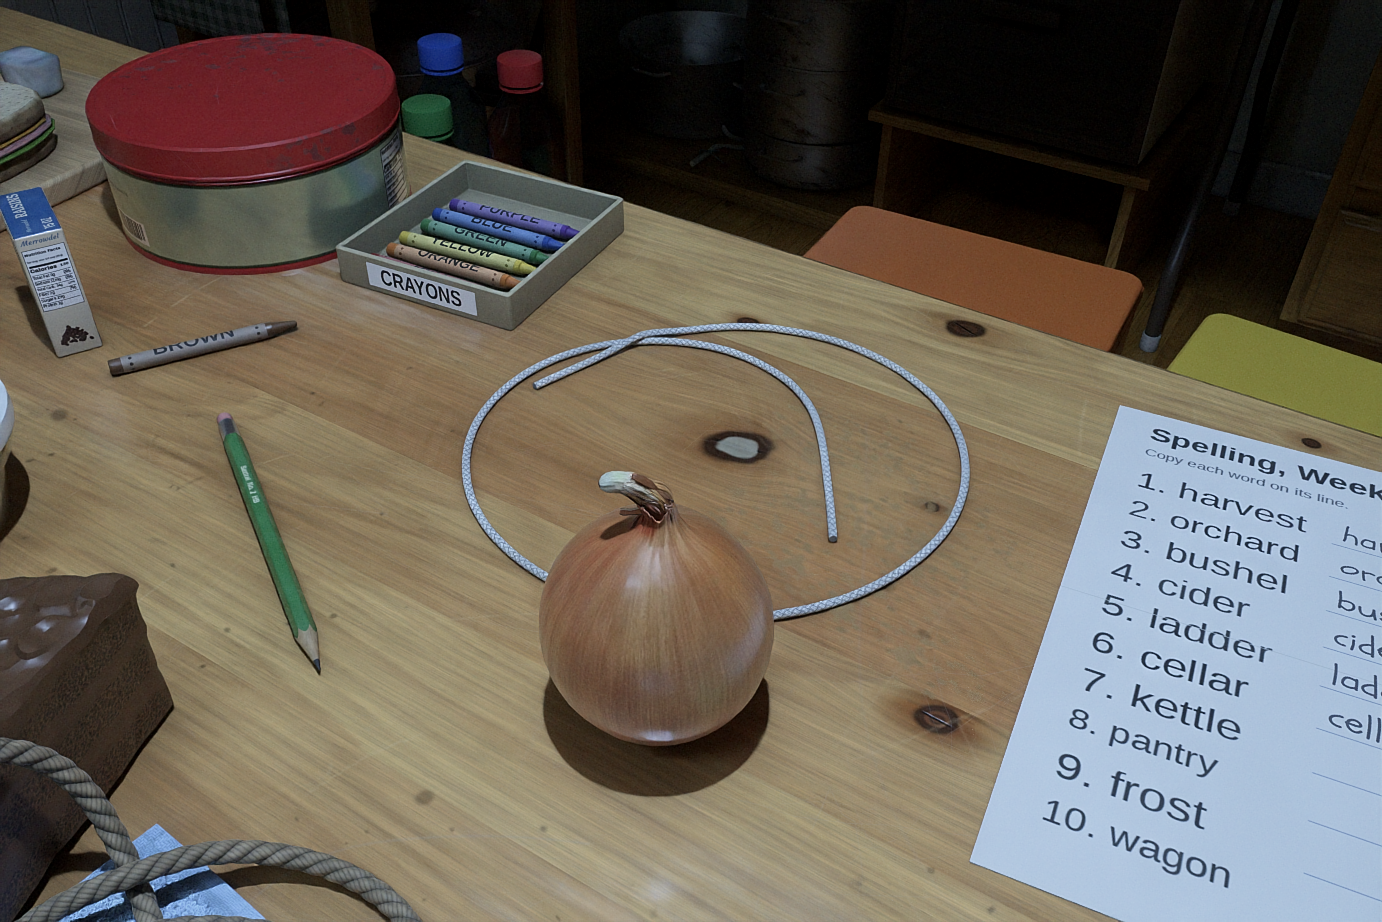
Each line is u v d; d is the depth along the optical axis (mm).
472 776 418
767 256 701
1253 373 799
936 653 465
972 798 414
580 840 399
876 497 536
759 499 534
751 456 557
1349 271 1766
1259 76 2101
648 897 384
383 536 512
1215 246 2262
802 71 2174
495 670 455
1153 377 612
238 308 649
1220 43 2283
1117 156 1873
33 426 567
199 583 489
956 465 555
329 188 667
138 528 513
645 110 2491
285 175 649
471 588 489
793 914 380
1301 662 464
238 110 668
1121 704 447
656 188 2412
